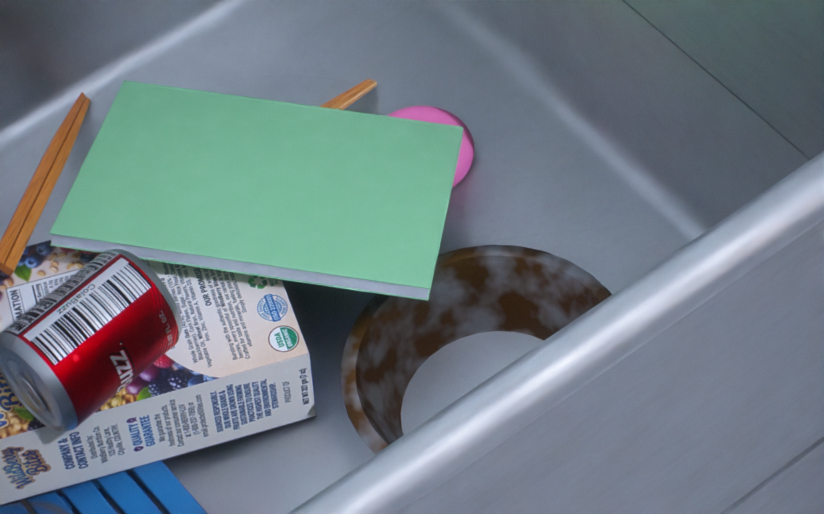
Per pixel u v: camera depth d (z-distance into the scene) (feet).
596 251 3.816
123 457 3.510
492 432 2.248
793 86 3.234
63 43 4.111
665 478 2.679
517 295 3.669
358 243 3.593
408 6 4.293
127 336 3.290
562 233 3.852
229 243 3.554
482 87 4.118
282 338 3.501
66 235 3.527
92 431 3.422
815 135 3.261
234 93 4.179
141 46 4.250
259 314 3.540
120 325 3.282
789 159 3.390
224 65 4.235
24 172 4.096
